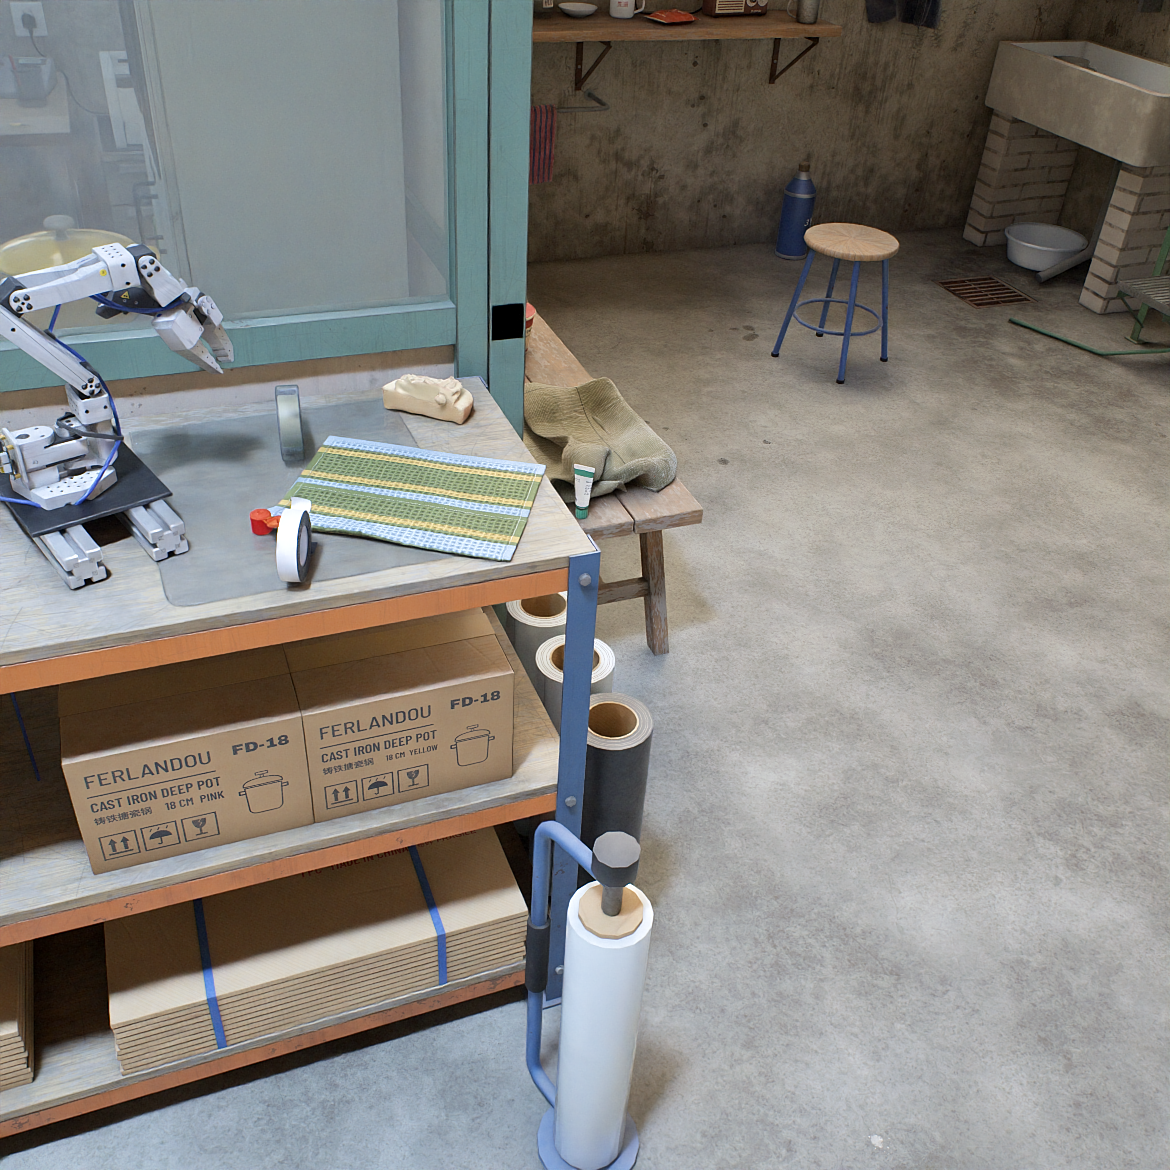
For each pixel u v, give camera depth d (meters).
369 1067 1.782
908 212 5.122
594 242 4.653
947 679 2.624
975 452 3.512
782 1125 1.743
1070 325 4.375
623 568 2.909
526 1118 1.730
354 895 1.749
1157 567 3.049
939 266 4.819
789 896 2.096
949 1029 1.892
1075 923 2.082
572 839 1.407
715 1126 1.736
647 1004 1.899
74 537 1.277
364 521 1.397
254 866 1.480
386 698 1.441
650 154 4.529
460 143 1.575
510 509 1.449
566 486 2.348
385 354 1.729
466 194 1.618
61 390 1.585
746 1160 1.697
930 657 2.685
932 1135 1.744
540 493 1.489
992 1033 1.891
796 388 3.803
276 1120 1.706
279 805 1.475
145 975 1.618
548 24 3.904
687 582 2.875
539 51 4.154
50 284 1.208
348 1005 1.717
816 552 3.017
